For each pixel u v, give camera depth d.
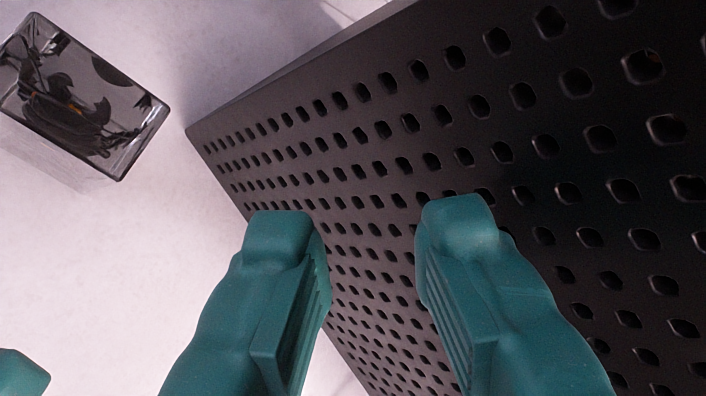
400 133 0.138
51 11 0.240
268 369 0.101
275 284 0.114
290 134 0.184
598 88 0.090
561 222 0.116
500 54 0.101
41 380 0.140
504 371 0.096
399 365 0.251
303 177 0.199
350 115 0.150
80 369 0.243
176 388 0.096
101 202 0.249
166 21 0.267
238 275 0.120
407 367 0.249
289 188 0.215
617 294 0.117
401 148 0.142
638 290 0.112
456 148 0.126
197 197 0.273
